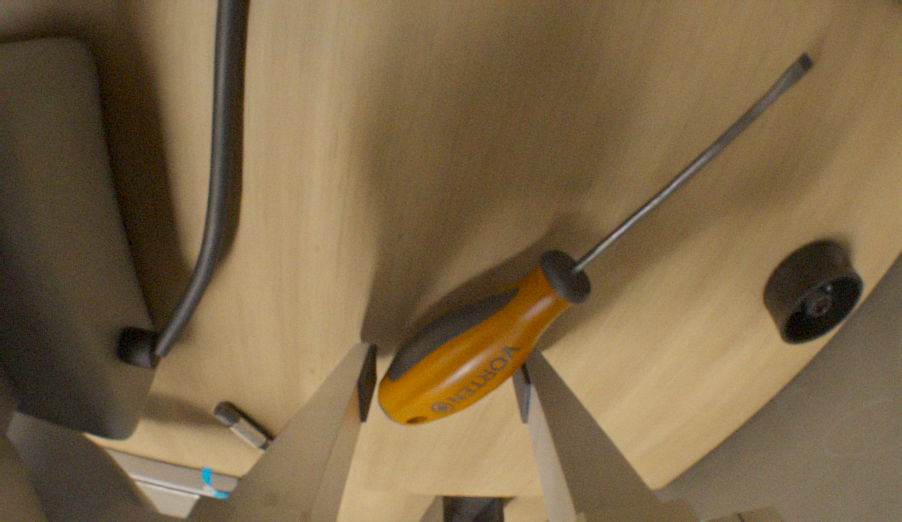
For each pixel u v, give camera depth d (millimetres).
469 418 242
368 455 272
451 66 121
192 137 133
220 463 292
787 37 107
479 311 158
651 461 298
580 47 116
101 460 191
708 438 281
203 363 210
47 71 87
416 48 118
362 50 117
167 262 167
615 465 112
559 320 190
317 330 193
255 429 244
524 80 124
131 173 140
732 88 121
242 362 209
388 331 193
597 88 124
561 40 115
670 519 86
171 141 133
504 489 315
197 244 161
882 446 159
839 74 112
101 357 135
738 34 109
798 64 97
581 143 137
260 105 127
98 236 127
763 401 252
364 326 191
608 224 157
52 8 97
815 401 218
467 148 138
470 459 277
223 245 162
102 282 133
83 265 119
